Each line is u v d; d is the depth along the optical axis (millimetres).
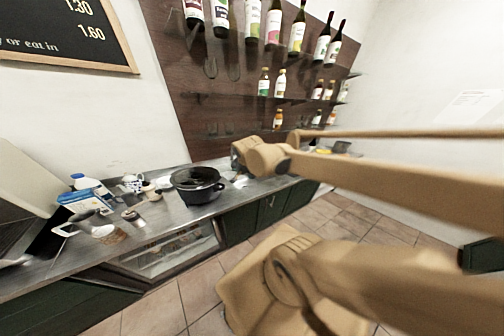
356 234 1430
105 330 793
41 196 561
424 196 114
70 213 666
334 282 181
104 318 837
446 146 1138
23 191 506
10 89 505
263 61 900
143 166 921
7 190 461
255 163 257
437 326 103
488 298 78
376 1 1105
